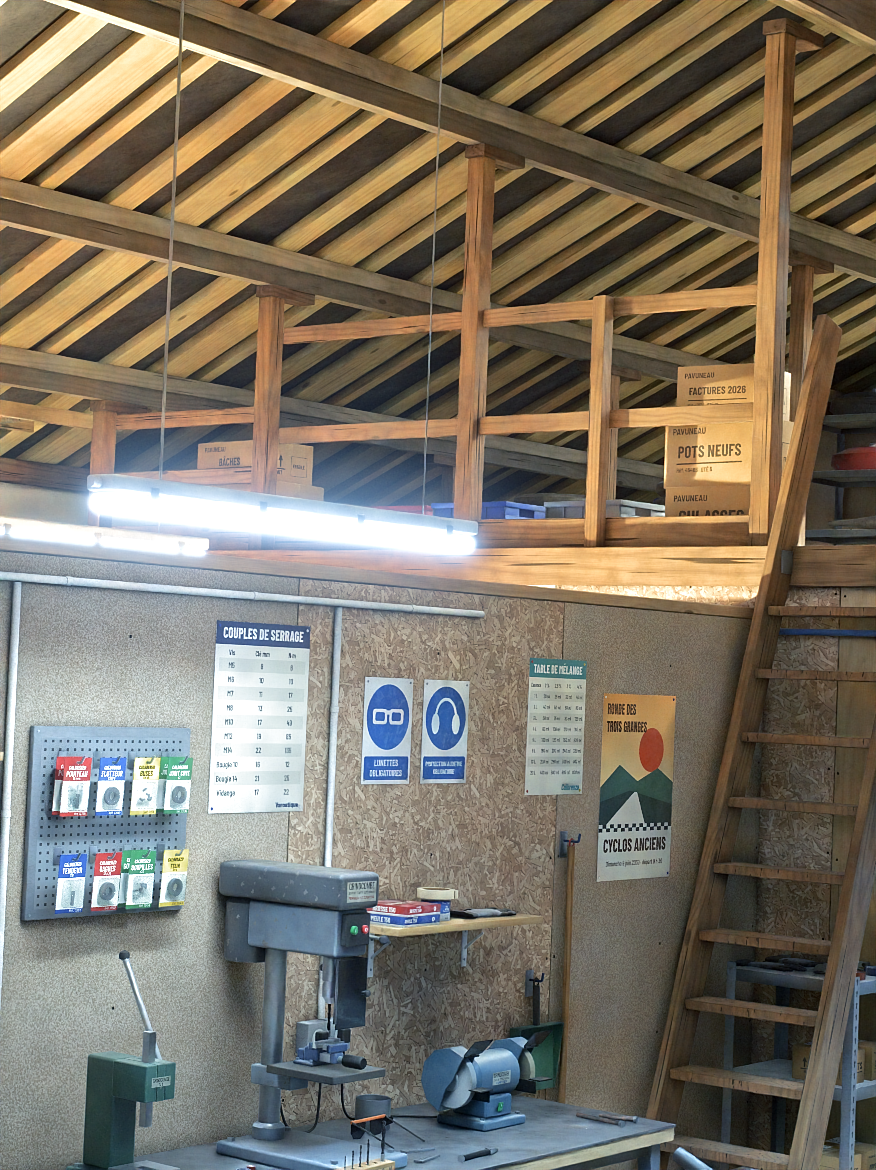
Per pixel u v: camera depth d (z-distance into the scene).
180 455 11.610
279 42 8.017
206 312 10.054
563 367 11.950
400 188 9.540
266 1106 5.735
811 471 8.008
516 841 6.851
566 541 8.635
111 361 10.261
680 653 7.553
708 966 7.491
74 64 7.971
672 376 12.060
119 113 8.356
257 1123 5.740
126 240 8.989
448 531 5.562
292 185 9.175
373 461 12.375
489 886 6.748
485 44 8.557
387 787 6.380
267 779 5.995
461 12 8.296
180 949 5.750
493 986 6.765
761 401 8.077
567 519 8.638
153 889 5.653
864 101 10.007
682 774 7.565
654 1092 7.289
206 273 9.776
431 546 5.534
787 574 7.881
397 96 8.547
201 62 8.124
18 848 5.336
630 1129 6.236
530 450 12.756
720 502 8.351
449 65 8.629
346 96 8.325
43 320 9.684
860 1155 7.372
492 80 8.916
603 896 7.209
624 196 9.816
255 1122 5.753
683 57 9.082
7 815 5.280
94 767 5.494
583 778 7.122
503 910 6.592
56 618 5.425
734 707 7.675
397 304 10.289
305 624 6.112
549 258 10.642
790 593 7.932
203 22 7.745
